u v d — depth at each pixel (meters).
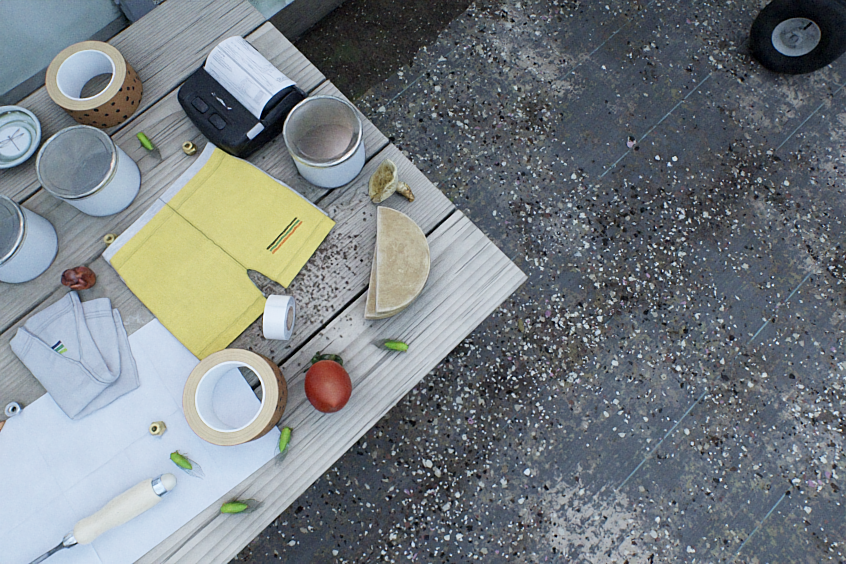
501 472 1.337
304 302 0.691
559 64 1.645
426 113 1.597
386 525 1.300
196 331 0.672
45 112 0.759
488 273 0.704
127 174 0.696
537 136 1.580
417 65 1.639
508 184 1.540
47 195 0.726
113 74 0.718
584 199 1.530
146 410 0.653
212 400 0.657
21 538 0.614
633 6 1.705
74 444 0.641
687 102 1.616
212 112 0.707
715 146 1.578
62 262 0.701
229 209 0.715
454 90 1.618
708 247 1.498
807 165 1.567
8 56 1.009
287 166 0.741
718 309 1.451
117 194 0.690
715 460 1.348
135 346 0.673
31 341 0.657
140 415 0.651
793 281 1.473
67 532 0.599
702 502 1.322
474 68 1.638
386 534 1.295
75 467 0.634
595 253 1.487
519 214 1.516
